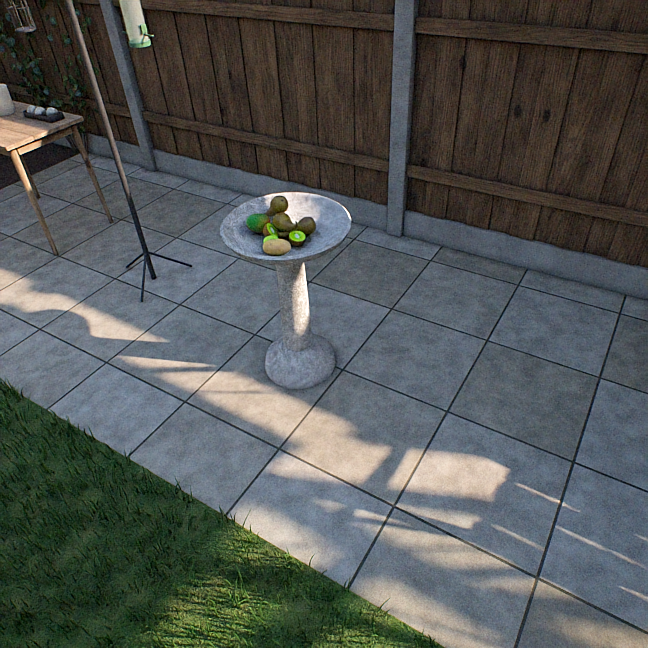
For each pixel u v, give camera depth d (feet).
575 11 6.423
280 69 9.056
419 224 9.312
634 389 6.670
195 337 7.767
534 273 8.609
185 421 6.581
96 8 10.391
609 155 7.144
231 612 4.852
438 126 8.151
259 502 5.695
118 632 4.763
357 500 5.665
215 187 11.444
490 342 7.426
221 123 10.419
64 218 10.674
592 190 7.517
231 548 5.311
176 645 4.476
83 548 5.376
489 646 4.564
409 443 6.193
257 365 7.274
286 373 6.857
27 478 6.036
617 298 8.040
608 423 6.290
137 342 7.737
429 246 9.341
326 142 9.422
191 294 8.566
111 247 9.760
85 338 7.852
